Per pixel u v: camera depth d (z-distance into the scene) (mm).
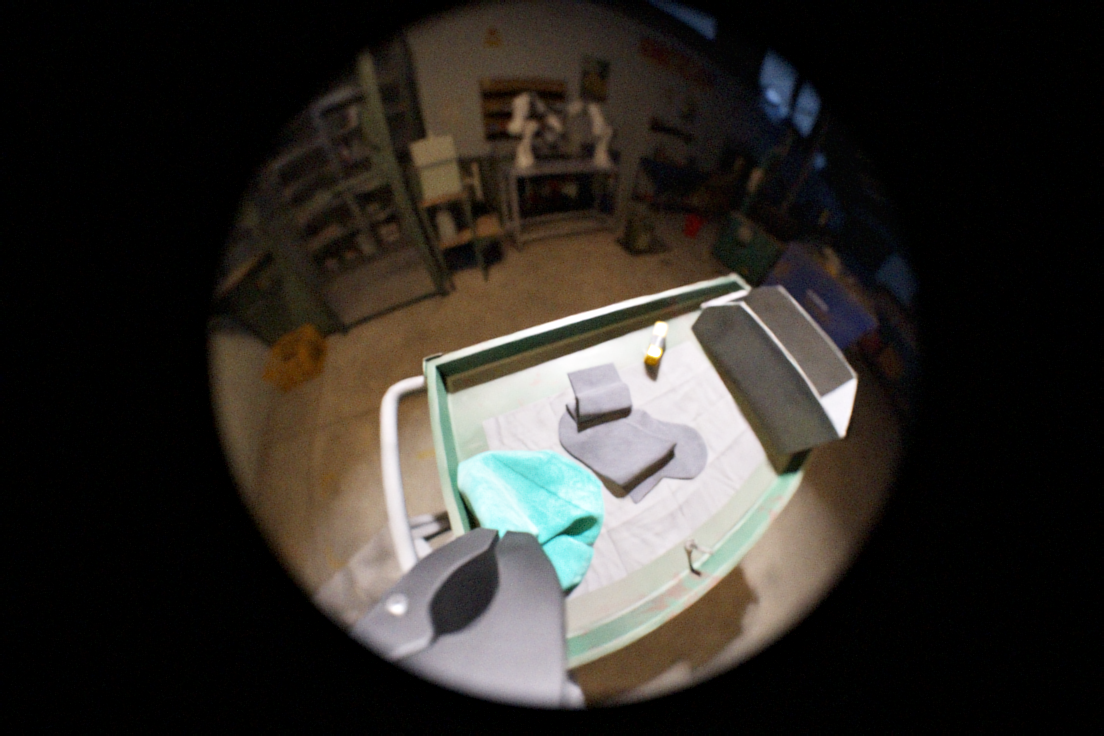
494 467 211
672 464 234
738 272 1990
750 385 276
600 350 340
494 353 303
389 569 148
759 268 1720
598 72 1387
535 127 1200
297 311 884
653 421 264
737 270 1993
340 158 1031
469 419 263
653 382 308
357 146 971
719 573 124
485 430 255
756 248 1668
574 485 216
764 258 1623
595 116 1332
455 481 195
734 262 1994
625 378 311
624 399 268
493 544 81
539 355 329
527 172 1346
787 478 189
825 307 461
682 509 200
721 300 355
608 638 96
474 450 239
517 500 195
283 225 978
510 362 319
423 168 837
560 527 178
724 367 322
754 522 162
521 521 135
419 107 1116
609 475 219
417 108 1060
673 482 221
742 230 1631
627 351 342
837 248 1736
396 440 206
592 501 199
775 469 217
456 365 286
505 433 255
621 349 343
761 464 225
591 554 168
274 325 796
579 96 1625
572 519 180
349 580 115
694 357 339
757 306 371
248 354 643
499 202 2027
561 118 1475
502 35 805
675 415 277
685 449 244
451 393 282
